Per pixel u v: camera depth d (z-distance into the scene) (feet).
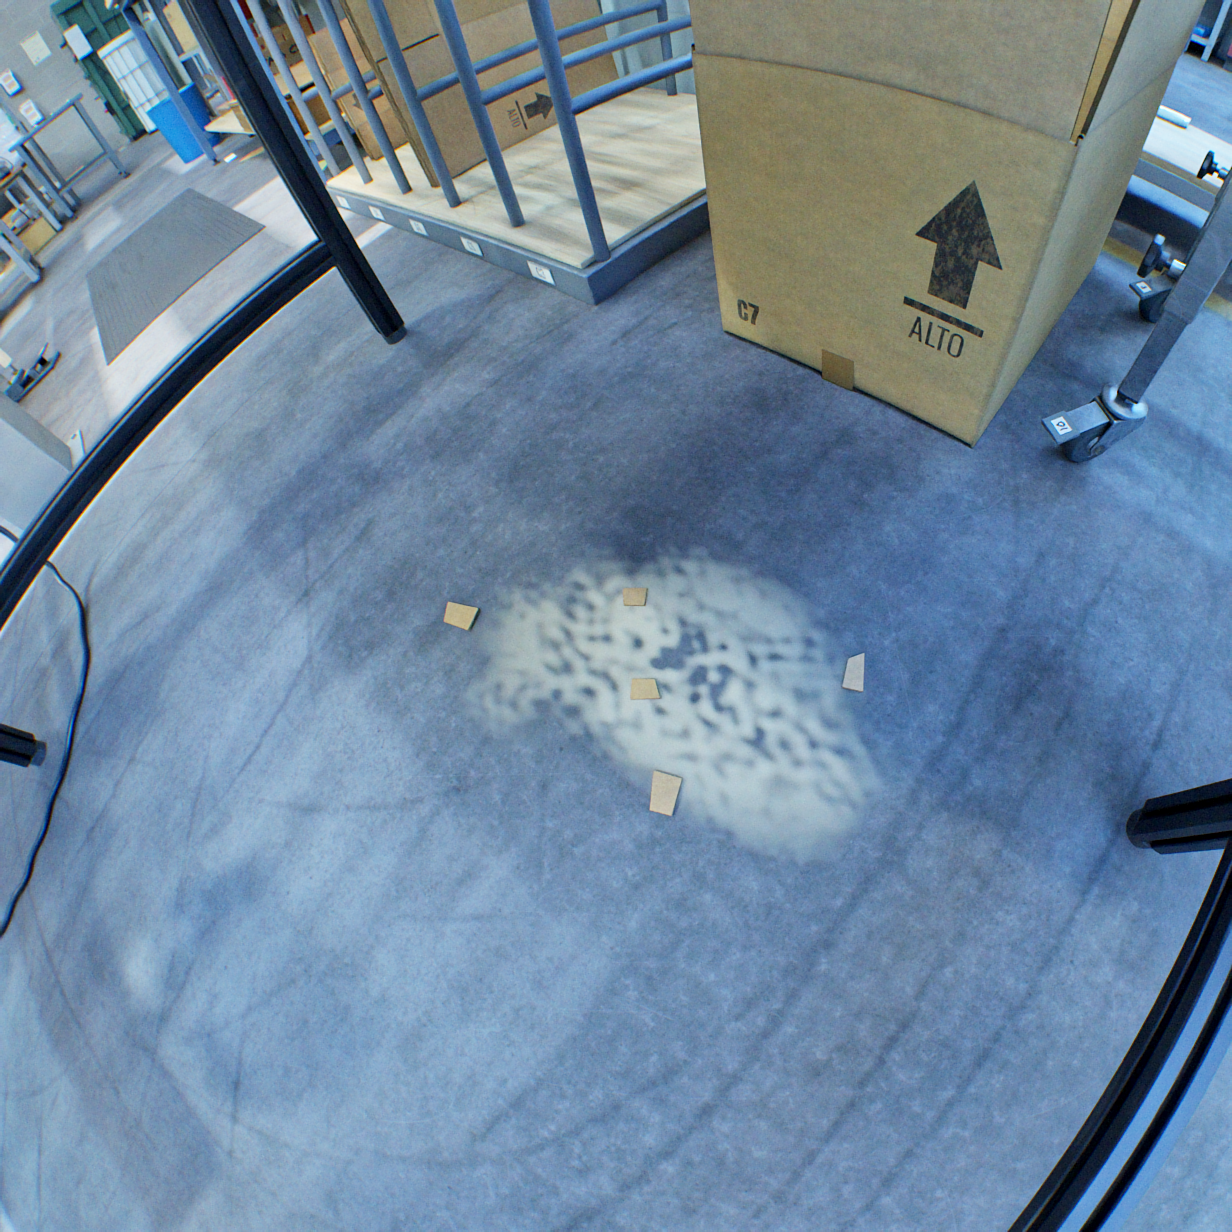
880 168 1.479
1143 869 1.661
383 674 1.843
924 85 1.188
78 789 1.506
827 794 1.751
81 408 2.567
